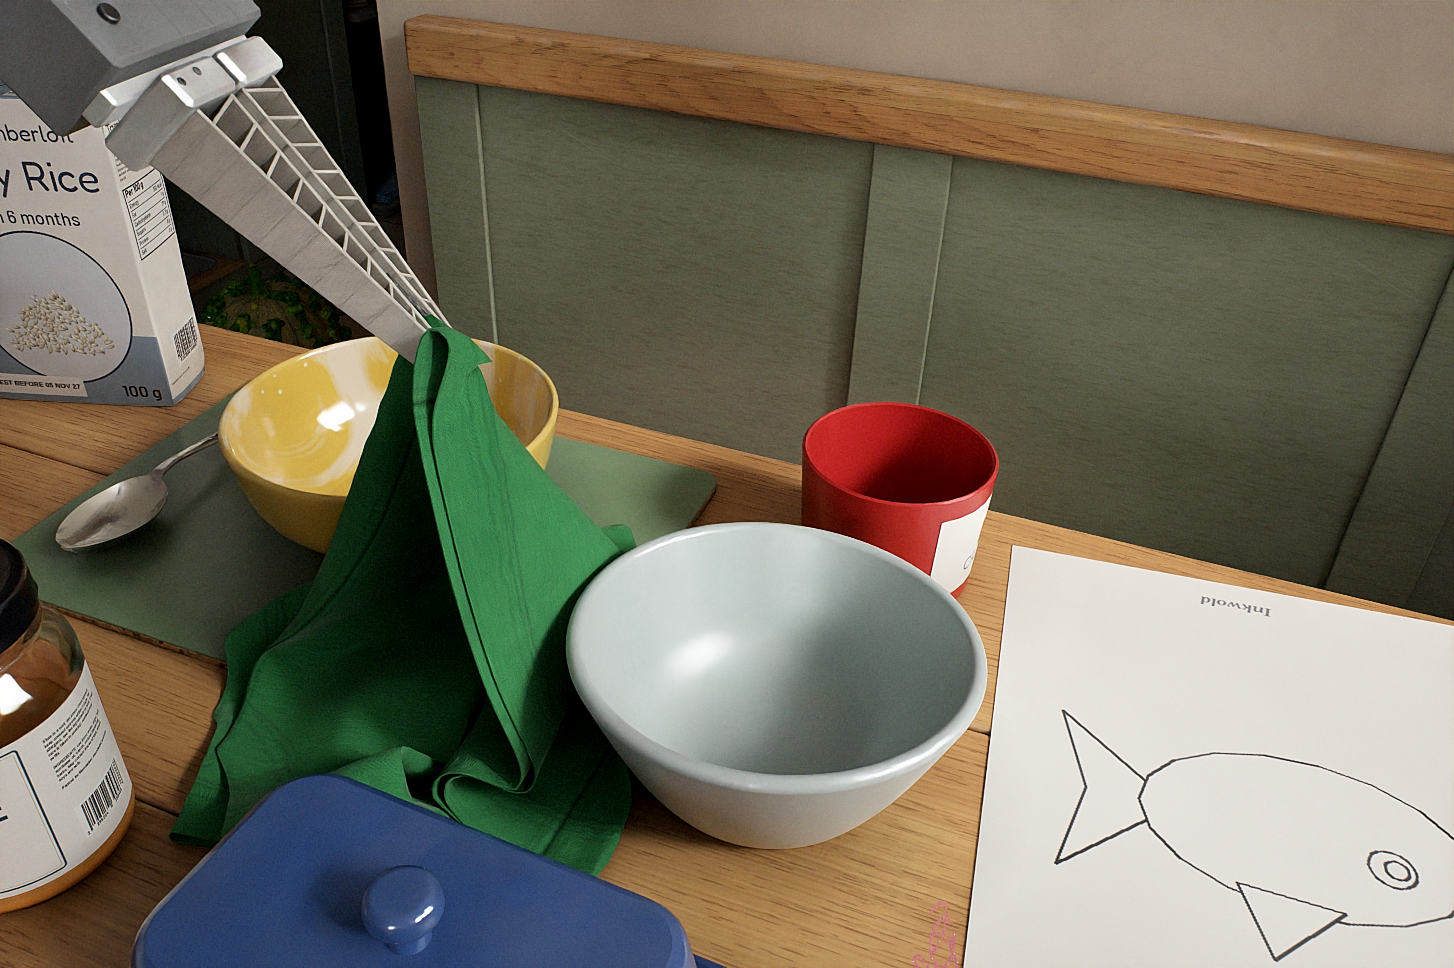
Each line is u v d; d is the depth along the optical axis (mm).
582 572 439
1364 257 773
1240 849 421
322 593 435
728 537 472
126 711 459
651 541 458
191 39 329
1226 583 554
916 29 826
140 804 420
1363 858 419
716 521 581
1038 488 956
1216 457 885
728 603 477
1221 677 498
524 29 914
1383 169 727
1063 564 561
